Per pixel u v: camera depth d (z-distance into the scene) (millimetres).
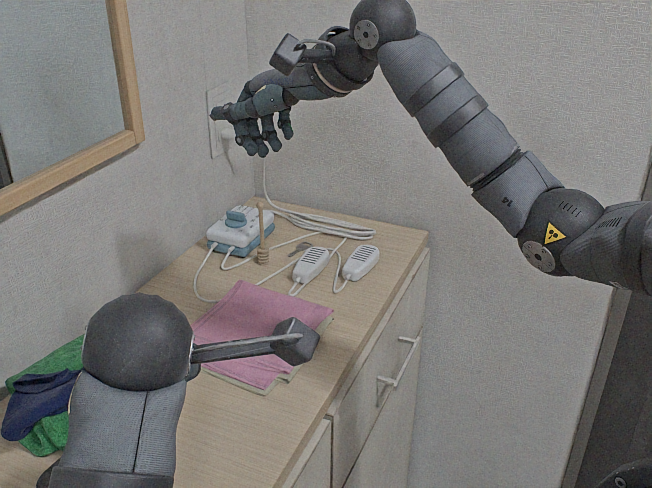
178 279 1009
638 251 494
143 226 985
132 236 965
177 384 364
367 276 1023
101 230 898
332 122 1163
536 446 1321
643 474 210
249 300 943
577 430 1253
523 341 1217
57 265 833
